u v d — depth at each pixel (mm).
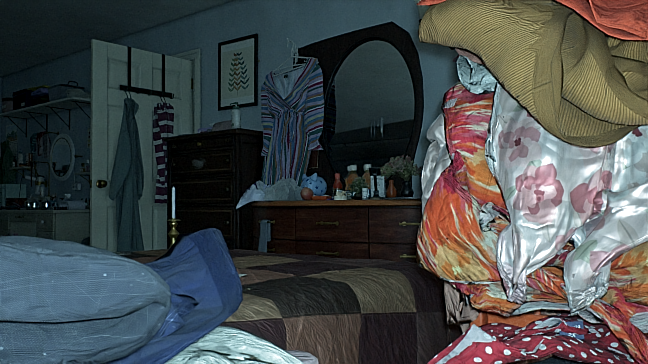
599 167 697
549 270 760
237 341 465
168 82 4487
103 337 301
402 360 1577
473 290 787
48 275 274
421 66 3374
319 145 3607
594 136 667
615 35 609
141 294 311
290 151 3690
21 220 5421
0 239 336
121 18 4791
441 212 793
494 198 780
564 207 691
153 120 4250
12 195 6233
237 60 4340
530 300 729
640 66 660
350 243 2886
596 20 615
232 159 3746
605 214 676
